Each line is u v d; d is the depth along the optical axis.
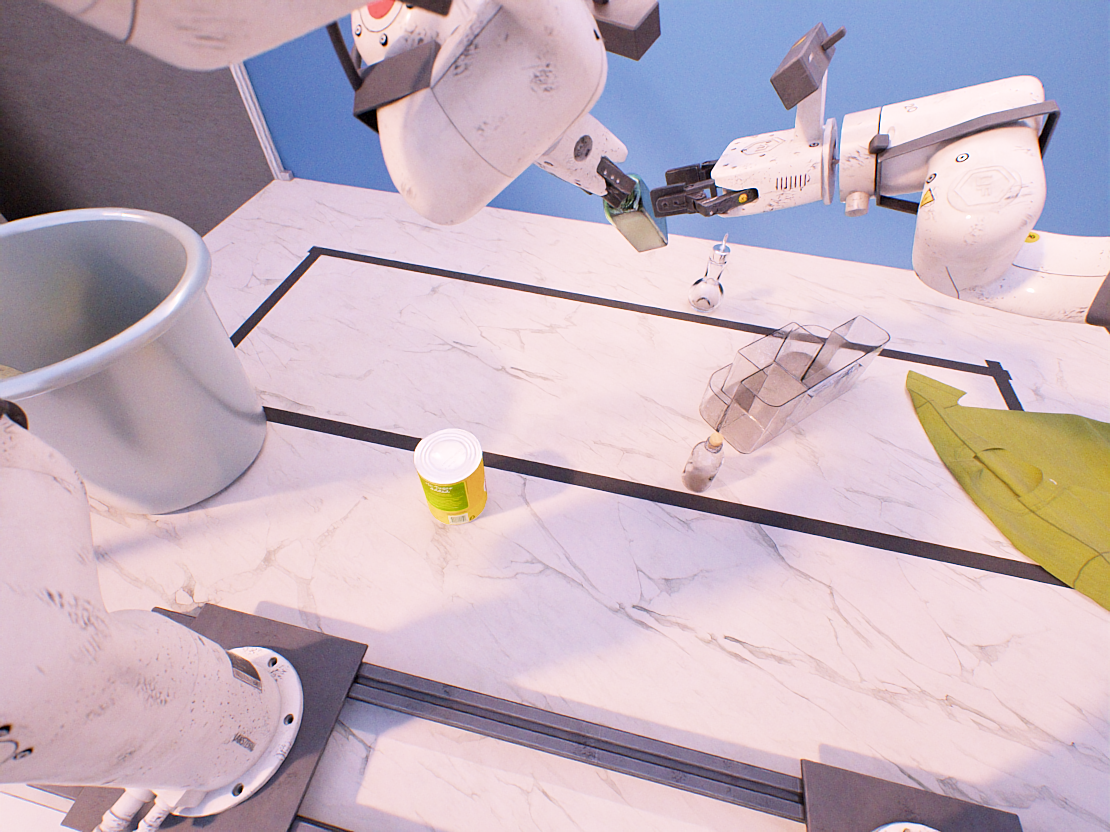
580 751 0.442
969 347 0.854
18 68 1.484
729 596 0.565
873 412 0.751
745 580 0.578
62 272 0.561
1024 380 0.807
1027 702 0.507
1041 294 0.417
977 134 0.374
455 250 0.986
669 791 0.450
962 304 0.932
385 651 0.516
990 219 0.353
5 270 0.527
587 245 1.014
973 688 0.513
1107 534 0.607
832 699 0.502
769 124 0.859
